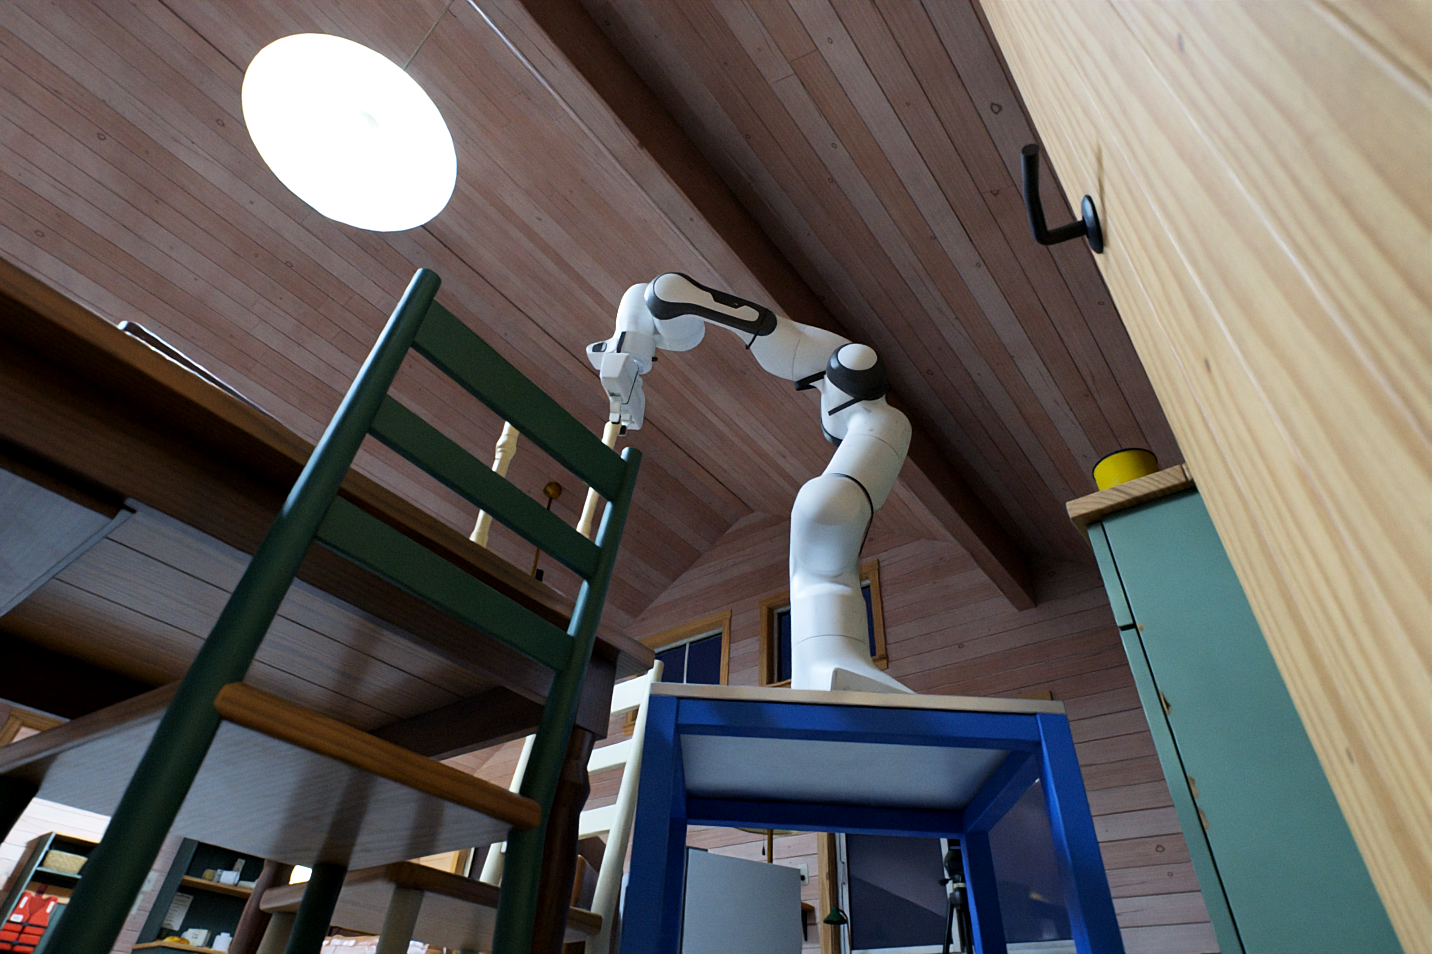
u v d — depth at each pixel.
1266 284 0.412
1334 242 0.326
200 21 3.783
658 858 0.763
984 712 0.860
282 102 1.622
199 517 0.776
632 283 4.106
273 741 0.614
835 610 1.092
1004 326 3.028
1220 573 0.895
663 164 2.631
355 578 0.887
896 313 3.275
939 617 4.987
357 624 1.093
